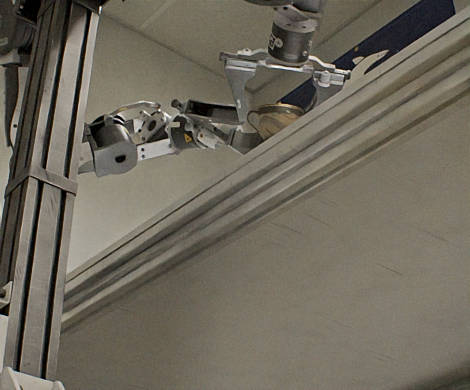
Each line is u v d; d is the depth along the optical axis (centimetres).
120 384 138.7
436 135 80.7
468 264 103.1
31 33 123.4
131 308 113.4
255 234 96.6
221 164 346.3
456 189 88.7
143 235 99.0
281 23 108.7
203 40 351.2
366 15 335.2
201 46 354.3
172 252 94.6
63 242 92.2
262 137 118.1
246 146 127.9
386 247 99.3
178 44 353.2
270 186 85.9
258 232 96.3
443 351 127.1
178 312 114.4
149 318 116.2
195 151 339.3
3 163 274.9
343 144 78.1
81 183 293.5
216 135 128.3
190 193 93.9
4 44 123.1
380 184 87.9
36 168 93.7
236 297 110.5
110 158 129.1
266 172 86.1
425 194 89.5
